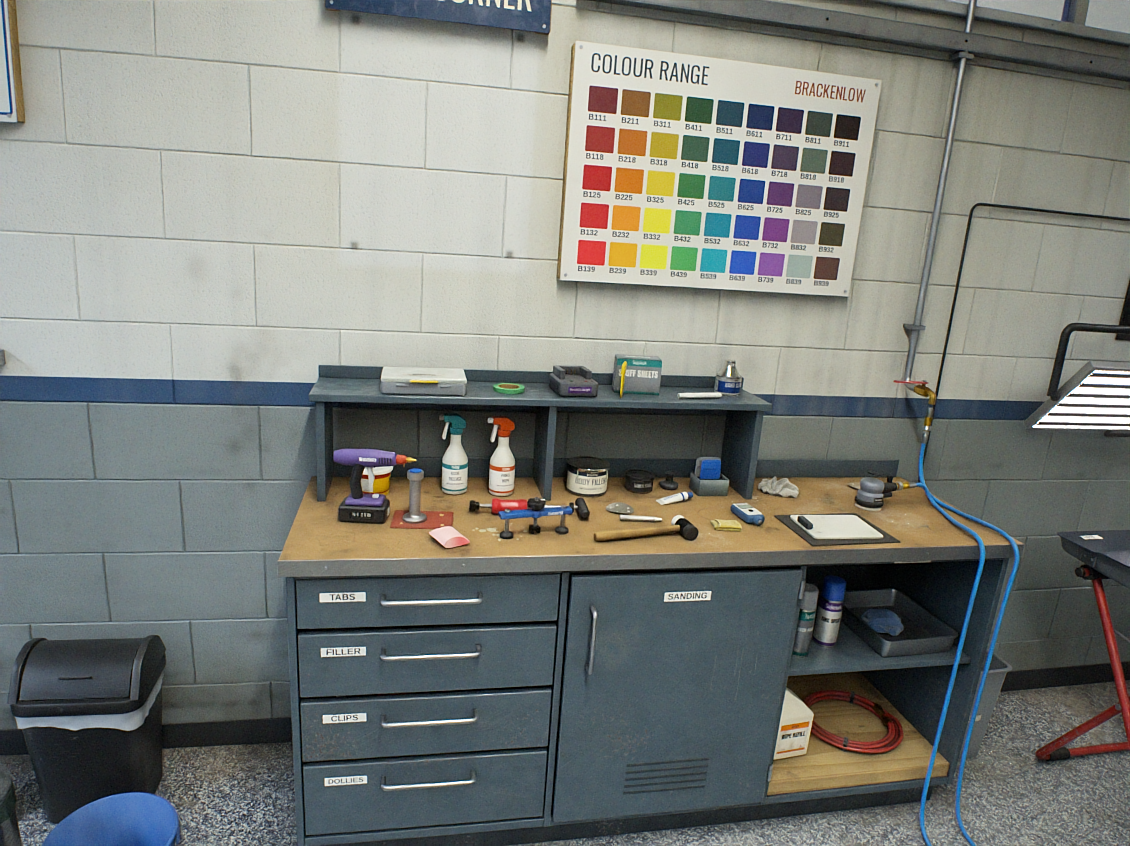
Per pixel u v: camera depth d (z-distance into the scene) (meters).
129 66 1.765
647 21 1.962
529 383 2.133
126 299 1.901
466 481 2.049
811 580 2.506
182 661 2.187
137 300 1.906
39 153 1.776
